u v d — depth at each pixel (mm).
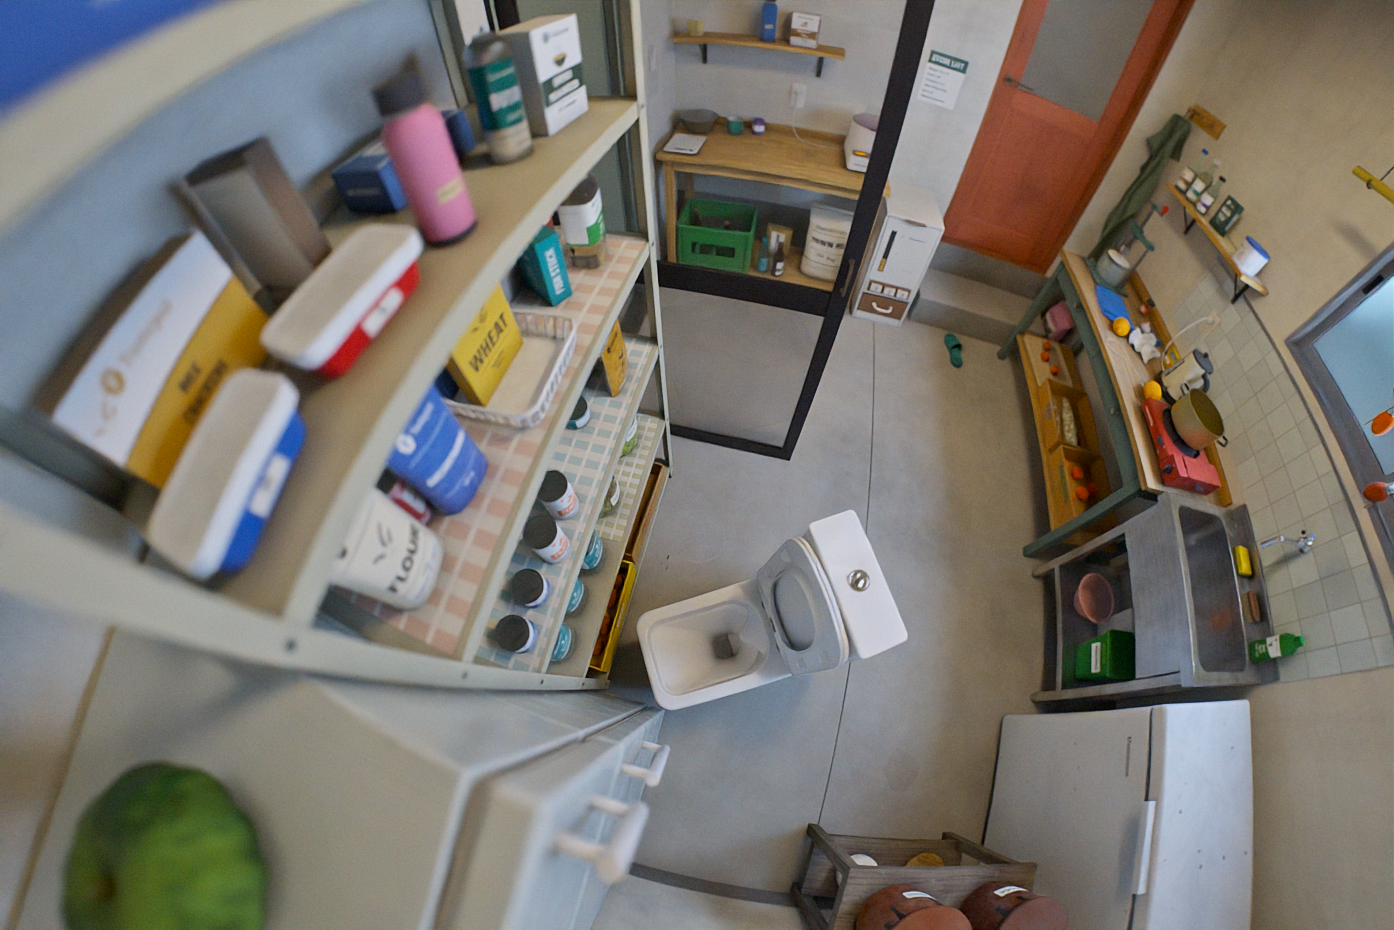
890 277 2173
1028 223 2028
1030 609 1615
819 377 1487
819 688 1518
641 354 1232
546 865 253
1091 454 1639
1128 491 1155
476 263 431
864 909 735
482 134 627
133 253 257
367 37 452
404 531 497
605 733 614
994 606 1637
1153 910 406
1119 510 1589
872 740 1404
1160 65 986
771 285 1216
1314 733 415
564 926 361
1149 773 634
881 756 1369
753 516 1879
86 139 70
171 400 265
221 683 255
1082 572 1489
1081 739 922
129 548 297
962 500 1895
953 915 584
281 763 230
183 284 255
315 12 149
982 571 1720
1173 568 892
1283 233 710
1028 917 541
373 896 188
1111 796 707
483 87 449
